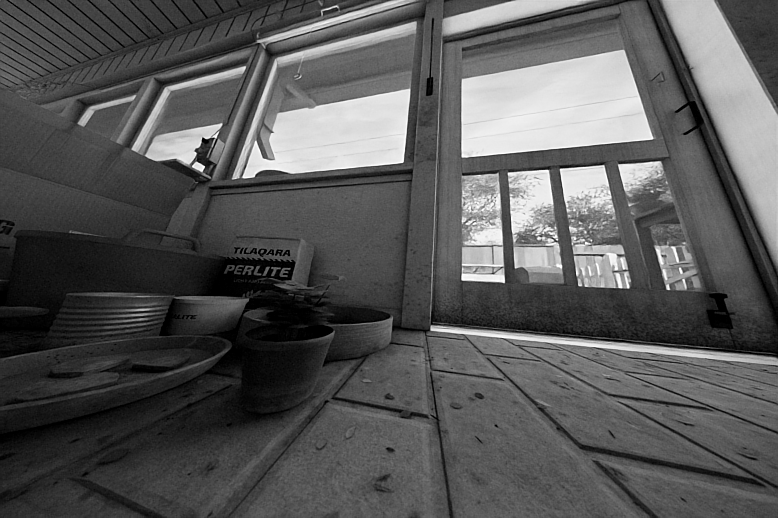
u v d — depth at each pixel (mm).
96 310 255
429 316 528
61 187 491
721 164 564
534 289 591
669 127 636
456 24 916
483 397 193
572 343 460
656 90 679
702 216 551
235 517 82
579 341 478
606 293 550
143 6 1226
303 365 159
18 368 177
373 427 141
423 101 750
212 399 164
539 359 332
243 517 82
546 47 855
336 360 265
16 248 339
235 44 1192
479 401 185
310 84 1088
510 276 617
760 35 545
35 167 455
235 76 1293
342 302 619
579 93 759
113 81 1463
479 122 822
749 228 510
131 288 382
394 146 834
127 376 182
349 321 534
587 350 411
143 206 627
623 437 145
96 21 1312
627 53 762
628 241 574
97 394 133
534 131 755
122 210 587
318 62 1131
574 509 93
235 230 809
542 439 139
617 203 609
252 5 1187
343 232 692
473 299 620
